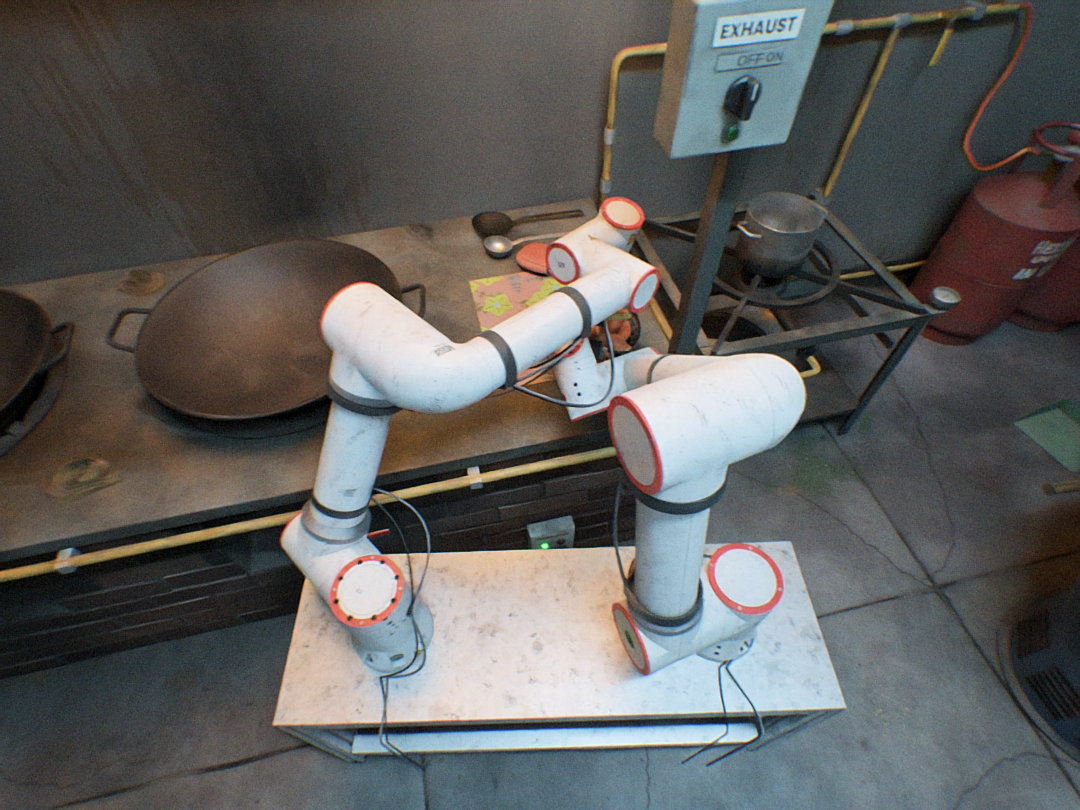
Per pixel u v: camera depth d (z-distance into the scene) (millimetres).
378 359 735
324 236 1663
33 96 1250
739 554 921
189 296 1389
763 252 1516
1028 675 1396
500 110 1497
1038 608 1453
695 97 657
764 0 592
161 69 1265
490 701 990
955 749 1349
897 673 1455
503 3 1312
